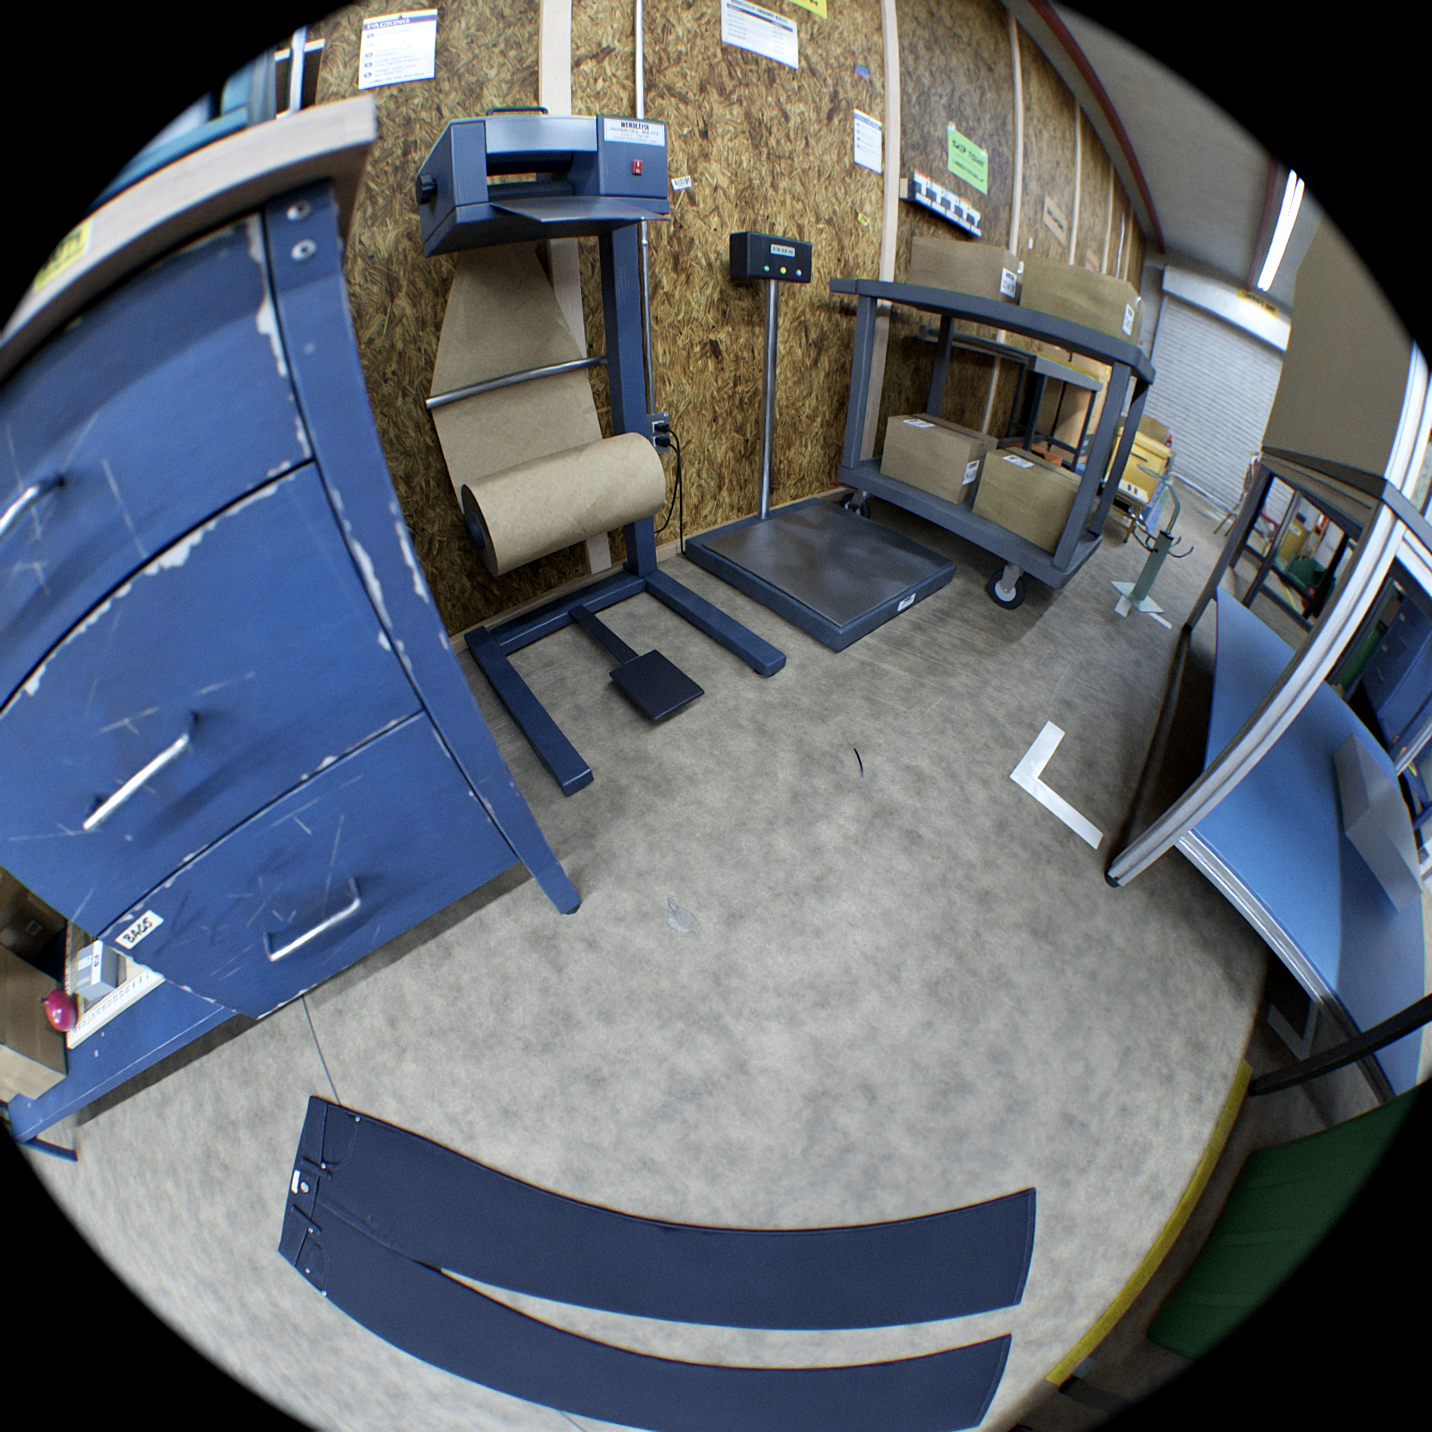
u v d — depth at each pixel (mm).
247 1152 339
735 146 626
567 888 657
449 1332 225
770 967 661
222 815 257
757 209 804
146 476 118
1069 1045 518
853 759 917
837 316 1200
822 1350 246
